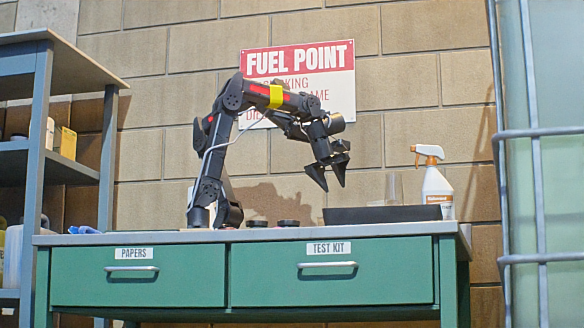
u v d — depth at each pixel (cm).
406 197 280.2
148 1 324.0
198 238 218.6
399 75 290.7
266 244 214.3
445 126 282.3
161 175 305.8
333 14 302.4
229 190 265.8
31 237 231.8
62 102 323.6
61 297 225.8
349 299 205.5
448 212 235.4
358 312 209.7
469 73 284.3
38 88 259.2
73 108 321.7
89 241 226.6
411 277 202.8
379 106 290.0
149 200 304.2
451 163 279.1
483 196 273.5
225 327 285.9
